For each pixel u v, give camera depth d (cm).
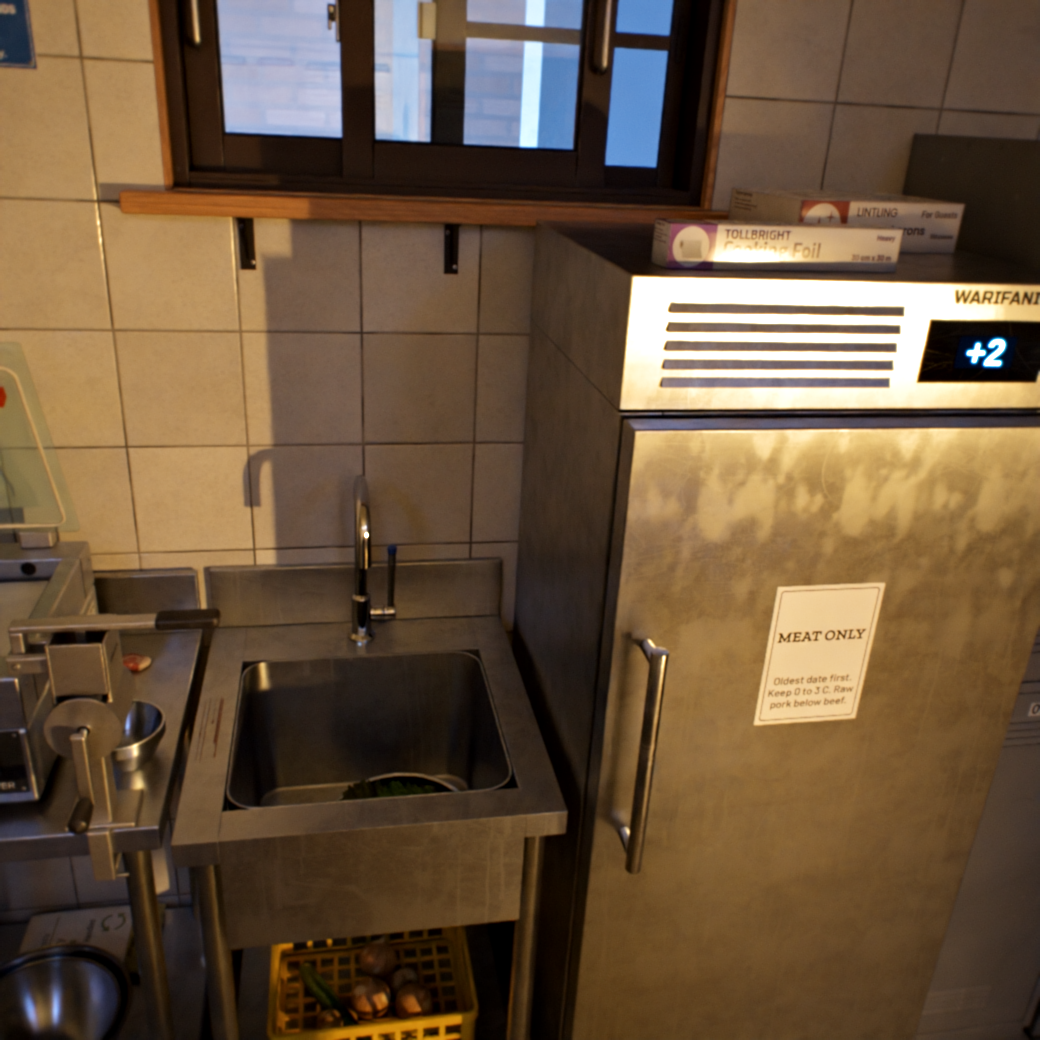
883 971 157.3
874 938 153.6
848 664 130.2
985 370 122.3
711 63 160.3
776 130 164.4
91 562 163.4
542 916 167.7
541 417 157.4
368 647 176.7
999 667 135.5
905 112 167.2
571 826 144.8
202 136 154.6
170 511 171.6
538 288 156.9
